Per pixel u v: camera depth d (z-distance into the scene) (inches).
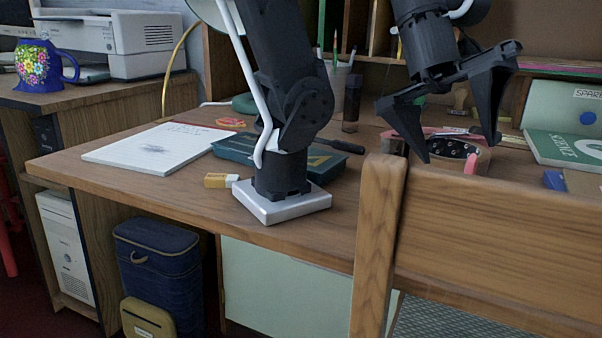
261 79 15.94
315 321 40.07
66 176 20.27
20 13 52.13
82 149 23.66
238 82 39.31
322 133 28.38
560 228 9.44
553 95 28.87
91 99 37.24
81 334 46.89
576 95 28.24
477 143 20.33
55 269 47.19
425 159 17.75
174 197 18.27
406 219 11.16
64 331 47.22
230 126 28.71
